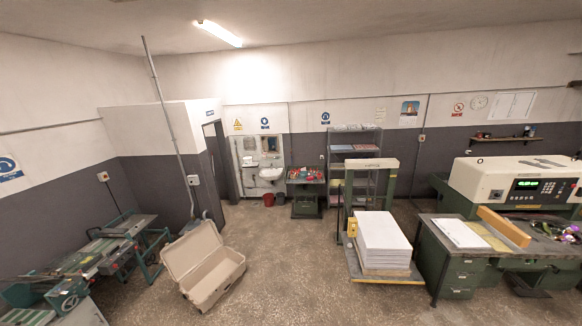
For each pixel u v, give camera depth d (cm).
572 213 218.9
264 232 362.8
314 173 387.0
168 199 343.5
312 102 377.1
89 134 279.4
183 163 313.0
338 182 412.4
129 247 227.6
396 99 362.1
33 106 223.5
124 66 335.1
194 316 233.0
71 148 258.0
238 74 369.3
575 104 340.4
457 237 205.4
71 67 260.2
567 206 218.7
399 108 367.6
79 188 265.7
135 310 243.9
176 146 298.2
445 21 268.1
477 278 212.6
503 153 382.6
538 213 236.6
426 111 361.9
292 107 383.9
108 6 161.9
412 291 244.8
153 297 258.3
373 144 386.9
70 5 156.1
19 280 162.4
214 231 302.6
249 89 378.0
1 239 198.1
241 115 398.8
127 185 335.0
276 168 432.1
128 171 328.1
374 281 225.6
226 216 416.9
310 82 363.8
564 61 318.6
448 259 198.9
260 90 376.9
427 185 422.0
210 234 298.3
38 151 226.6
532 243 195.7
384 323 214.3
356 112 377.1
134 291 267.9
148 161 317.2
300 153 419.2
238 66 364.0
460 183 242.6
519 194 213.3
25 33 210.3
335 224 371.5
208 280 273.8
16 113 210.4
